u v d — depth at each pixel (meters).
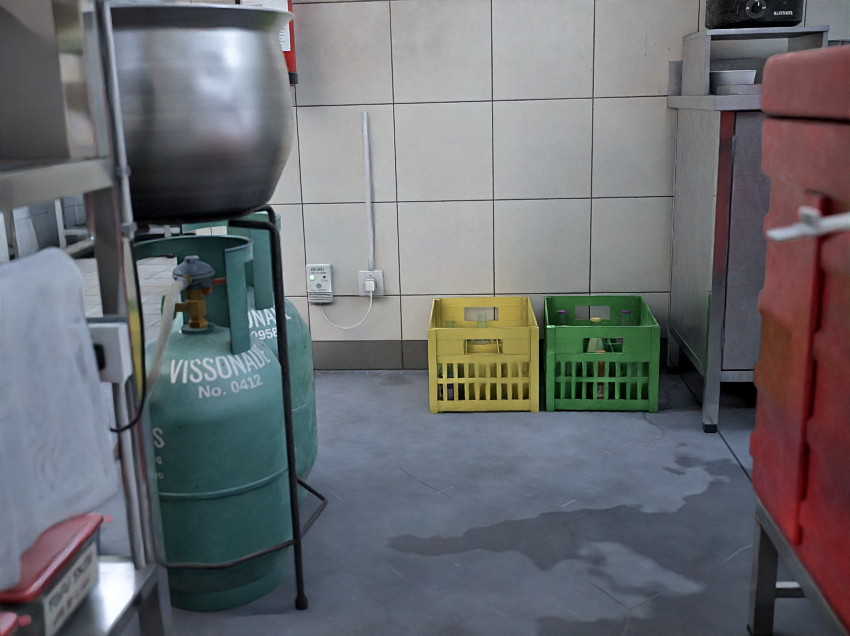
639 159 2.744
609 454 2.222
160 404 1.474
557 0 2.649
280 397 1.568
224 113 1.346
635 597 1.590
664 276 2.826
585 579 1.654
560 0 2.649
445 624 1.526
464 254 2.855
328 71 2.748
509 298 2.850
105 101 1.158
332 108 2.774
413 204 2.828
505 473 2.128
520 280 2.863
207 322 1.611
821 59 1.048
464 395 2.631
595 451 2.243
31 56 1.192
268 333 1.836
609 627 1.504
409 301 2.907
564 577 1.663
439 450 2.278
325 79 2.754
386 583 1.660
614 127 2.726
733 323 2.264
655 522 1.865
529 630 1.502
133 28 1.297
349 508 1.969
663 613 1.539
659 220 2.784
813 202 1.097
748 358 2.283
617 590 1.614
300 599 1.579
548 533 1.831
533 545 1.784
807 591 1.195
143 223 1.441
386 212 2.841
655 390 2.480
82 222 5.925
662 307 2.850
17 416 0.941
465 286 2.881
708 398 2.314
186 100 1.318
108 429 1.108
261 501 1.551
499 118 2.745
